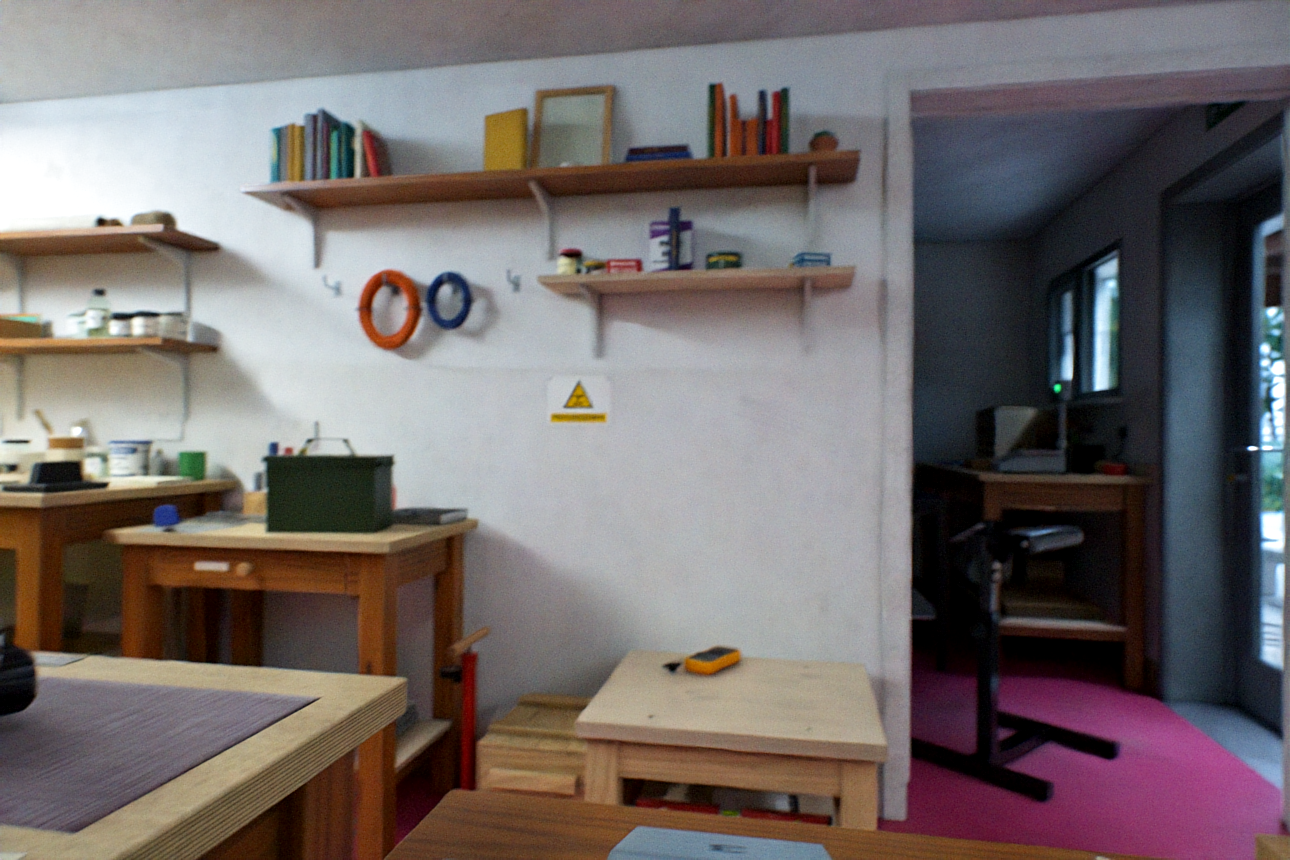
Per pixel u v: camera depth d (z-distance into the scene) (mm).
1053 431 4259
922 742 2670
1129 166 3679
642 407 2393
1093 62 2155
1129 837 2148
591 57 2433
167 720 579
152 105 2722
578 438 2429
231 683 666
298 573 2008
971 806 2321
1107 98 2269
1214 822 2236
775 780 1720
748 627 2328
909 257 2254
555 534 2440
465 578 2493
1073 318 4346
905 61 2261
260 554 2029
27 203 2814
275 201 2523
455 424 2505
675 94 2384
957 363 5316
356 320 2572
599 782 1782
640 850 576
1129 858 574
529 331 2462
